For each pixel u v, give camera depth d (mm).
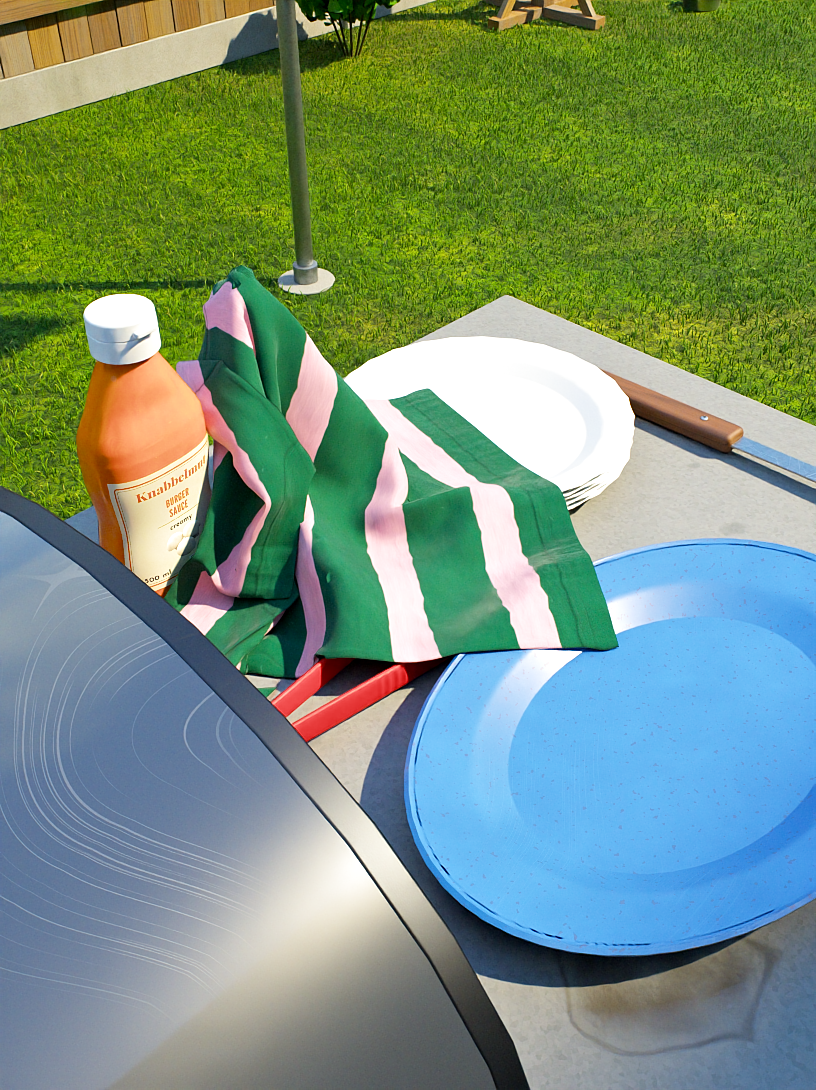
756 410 957
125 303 676
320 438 791
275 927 376
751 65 4402
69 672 416
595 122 3976
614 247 3244
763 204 3447
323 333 2898
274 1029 364
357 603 717
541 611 735
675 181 3585
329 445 794
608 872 609
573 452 883
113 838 377
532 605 737
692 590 763
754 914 570
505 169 3641
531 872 596
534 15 4865
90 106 4109
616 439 873
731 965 578
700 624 752
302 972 374
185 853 380
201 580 771
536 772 661
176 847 380
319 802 401
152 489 714
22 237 3342
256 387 744
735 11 4926
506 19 4759
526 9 4856
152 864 375
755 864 599
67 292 3082
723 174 3621
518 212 3429
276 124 4002
